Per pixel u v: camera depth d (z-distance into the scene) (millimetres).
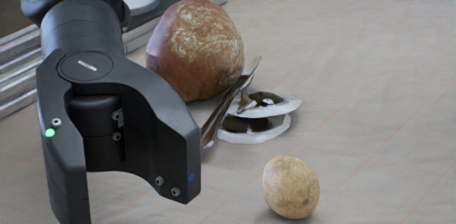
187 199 702
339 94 1013
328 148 898
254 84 1048
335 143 907
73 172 644
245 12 1277
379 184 830
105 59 723
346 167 862
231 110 939
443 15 1230
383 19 1226
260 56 1033
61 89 693
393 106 979
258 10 1282
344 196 814
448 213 781
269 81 1054
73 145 655
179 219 791
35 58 1141
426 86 1022
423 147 891
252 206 805
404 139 908
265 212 795
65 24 779
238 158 888
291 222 779
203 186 841
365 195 814
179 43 960
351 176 846
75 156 649
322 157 882
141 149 726
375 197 810
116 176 866
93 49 750
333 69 1078
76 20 780
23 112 1006
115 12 847
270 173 772
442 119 945
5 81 1012
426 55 1105
